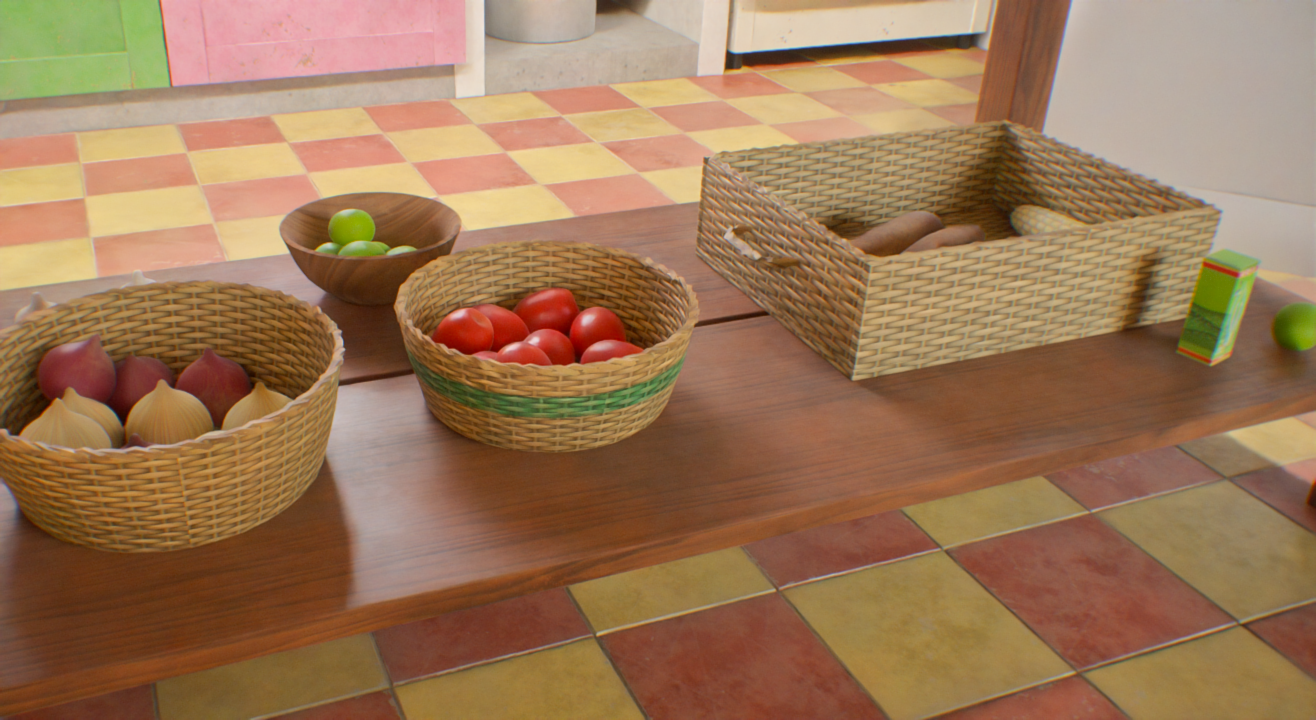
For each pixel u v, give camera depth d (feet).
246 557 3.046
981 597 3.955
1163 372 3.987
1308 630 3.833
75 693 2.696
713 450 3.522
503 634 3.762
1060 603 3.933
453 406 3.489
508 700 3.511
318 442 3.217
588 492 3.322
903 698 3.541
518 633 3.767
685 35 9.749
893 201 4.994
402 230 4.612
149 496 2.903
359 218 4.309
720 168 4.490
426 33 8.634
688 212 5.218
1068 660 3.694
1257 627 3.842
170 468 2.867
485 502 3.273
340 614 2.865
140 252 6.373
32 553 3.048
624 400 3.417
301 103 8.620
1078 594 3.974
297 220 4.428
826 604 3.912
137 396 3.471
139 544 3.019
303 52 8.383
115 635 2.782
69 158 7.688
